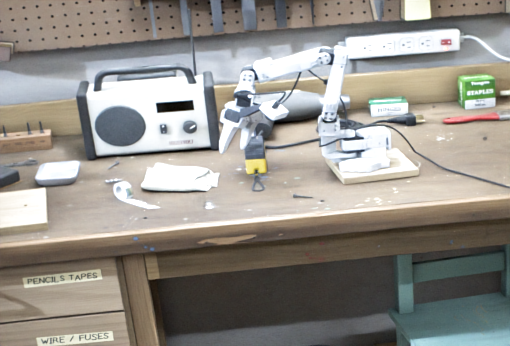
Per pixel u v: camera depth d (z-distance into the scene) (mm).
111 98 2382
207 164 2390
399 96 2643
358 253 2227
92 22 2483
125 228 2112
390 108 2602
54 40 2492
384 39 2605
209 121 2422
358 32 2619
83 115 2390
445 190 2198
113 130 2415
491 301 2656
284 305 2963
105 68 2585
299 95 2569
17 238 2099
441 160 2342
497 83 2677
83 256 2101
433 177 2261
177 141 2443
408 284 2589
